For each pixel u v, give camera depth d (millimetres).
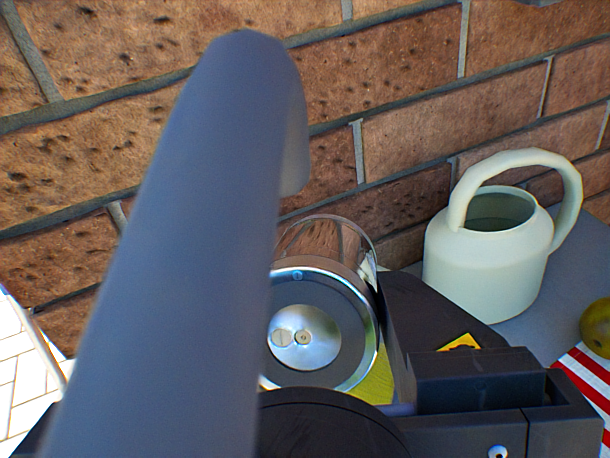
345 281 171
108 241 408
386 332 178
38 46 304
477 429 109
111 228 401
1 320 1803
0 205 355
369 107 434
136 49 329
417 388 118
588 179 647
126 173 382
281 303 175
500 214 538
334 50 386
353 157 460
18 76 310
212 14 332
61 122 340
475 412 113
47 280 407
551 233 463
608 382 434
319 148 439
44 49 306
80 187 374
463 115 486
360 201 500
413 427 110
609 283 524
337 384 181
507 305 485
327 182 465
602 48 507
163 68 342
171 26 327
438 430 109
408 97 456
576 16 466
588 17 473
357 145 461
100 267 420
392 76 422
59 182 365
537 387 118
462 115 486
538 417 109
